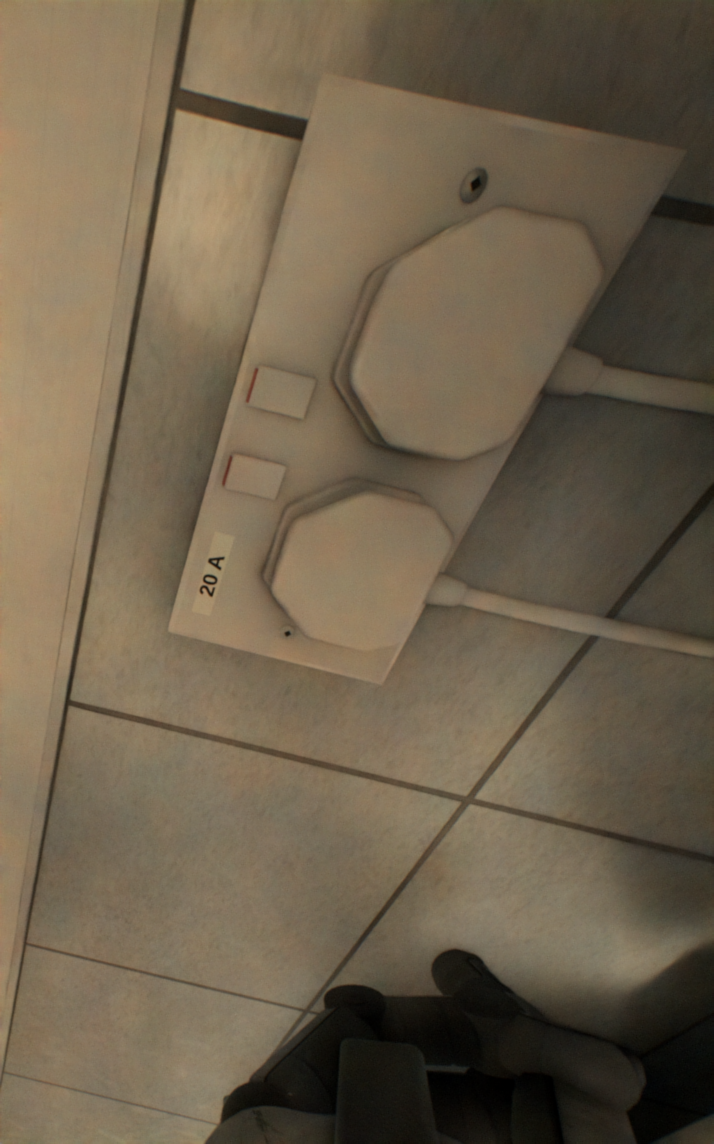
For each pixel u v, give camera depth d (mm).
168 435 195
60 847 317
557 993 330
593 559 199
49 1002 411
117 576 226
